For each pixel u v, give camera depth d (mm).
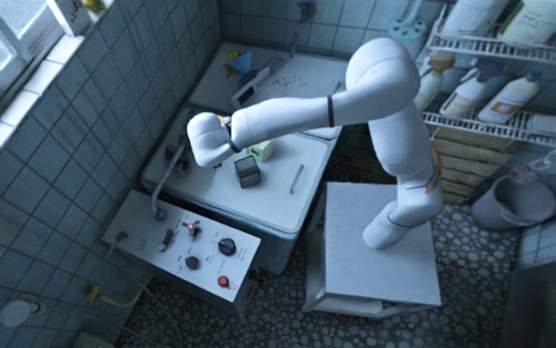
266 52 1367
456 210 1558
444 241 1513
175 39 1138
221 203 1120
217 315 1588
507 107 1080
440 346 1352
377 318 1330
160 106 1208
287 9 1211
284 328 1499
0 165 708
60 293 1072
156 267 1093
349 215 1061
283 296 1560
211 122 562
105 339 1513
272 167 1136
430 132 1361
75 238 1040
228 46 1429
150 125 1194
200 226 1047
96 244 1160
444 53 1102
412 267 959
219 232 1025
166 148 1168
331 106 473
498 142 1271
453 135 1328
